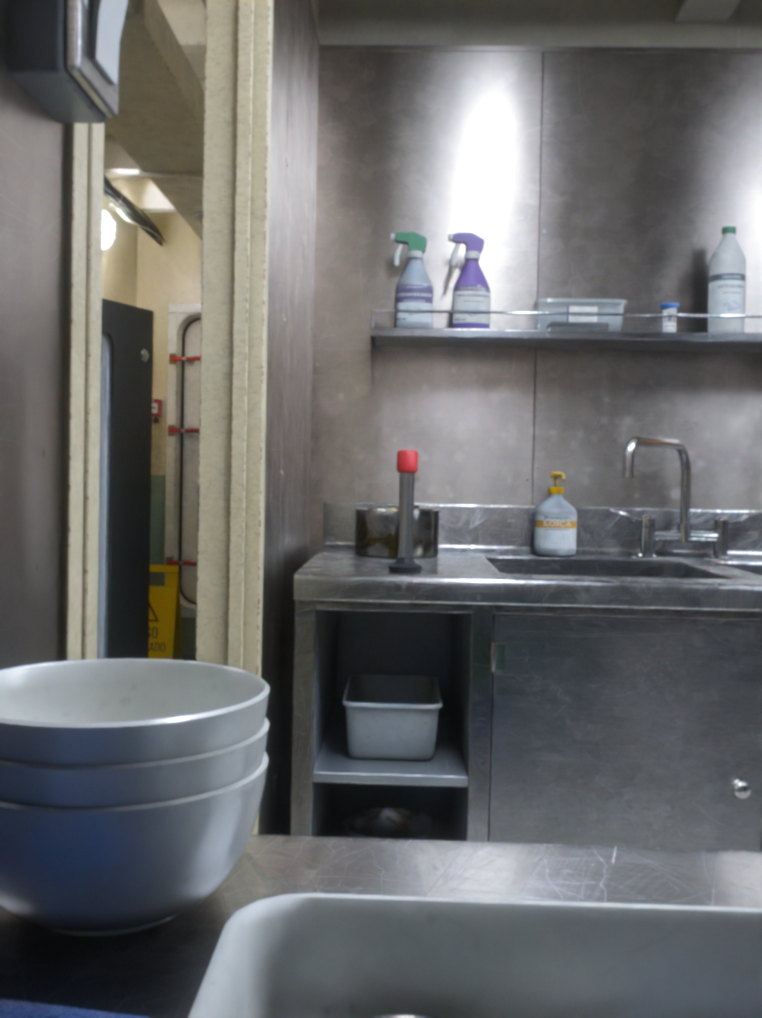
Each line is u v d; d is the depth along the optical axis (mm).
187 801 388
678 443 2441
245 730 414
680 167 2559
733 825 1928
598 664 1928
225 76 1639
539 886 469
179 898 402
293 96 2052
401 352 2594
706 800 1929
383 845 517
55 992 366
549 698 1933
